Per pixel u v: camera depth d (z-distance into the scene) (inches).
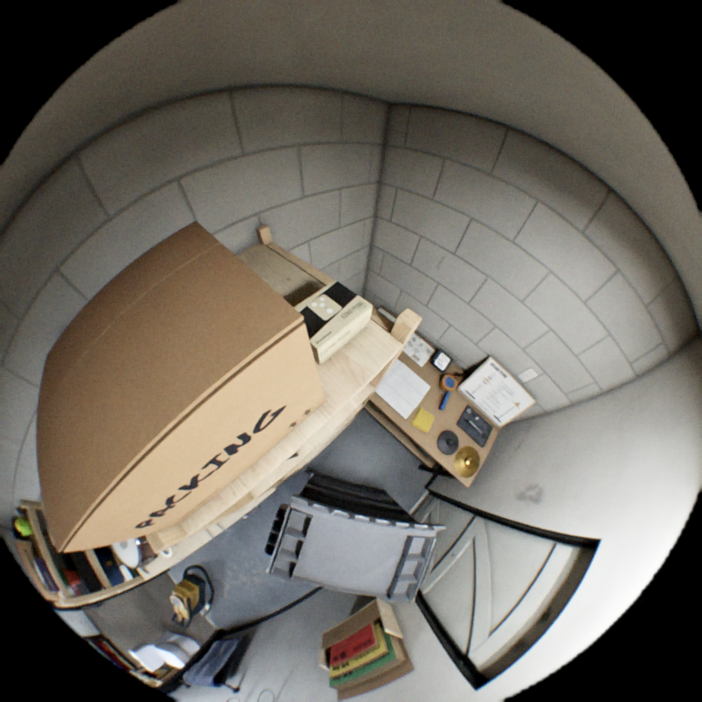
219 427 4.65
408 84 7.21
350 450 62.58
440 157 18.50
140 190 8.28
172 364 3.67
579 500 9.43
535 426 30.20
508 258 21.98
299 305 13.33
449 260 31.14
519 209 15.82
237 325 4.24
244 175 14.95
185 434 3.59
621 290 8.19
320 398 11.10
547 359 24.59
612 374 12.90
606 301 11.05
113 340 4.02
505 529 19.63
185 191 11.82
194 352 3.85
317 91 10.21
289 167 17.58
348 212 30.74
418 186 24.93
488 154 13.42
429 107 12.66
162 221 12.12
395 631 10.17
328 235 31.91
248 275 5.19
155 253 6.80
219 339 4.04
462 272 30.62
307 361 6.26
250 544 43.17
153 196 9.69
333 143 17.90
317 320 12.65
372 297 57.64
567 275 15.19
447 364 43.71
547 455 21.57
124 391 3.21
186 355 3.81
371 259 46.93
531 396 30.58
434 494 50.02
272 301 4.61
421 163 21.27
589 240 9.78
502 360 34.25
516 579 9.01
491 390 37.23
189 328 4.21
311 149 17.08
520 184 13.29
